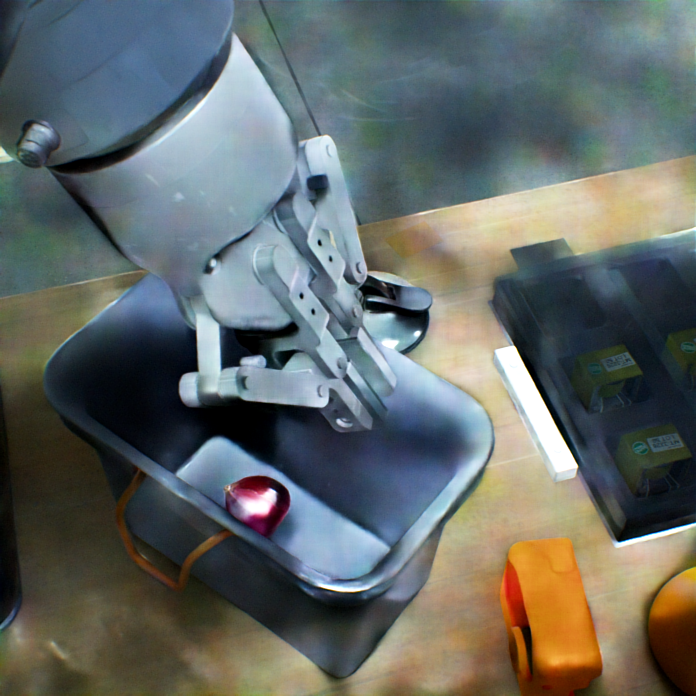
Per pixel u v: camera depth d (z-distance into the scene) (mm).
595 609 682
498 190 2098
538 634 608
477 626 674
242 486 684
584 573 696
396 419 623
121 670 655
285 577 552
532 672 657
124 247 404
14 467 739
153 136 370
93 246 1998
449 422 604
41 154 350
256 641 666
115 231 397
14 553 691
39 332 810
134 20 340
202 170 377
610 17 2424
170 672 654
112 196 380
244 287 417
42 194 2076
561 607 617
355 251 485
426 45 2363
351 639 606
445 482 626
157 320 654
